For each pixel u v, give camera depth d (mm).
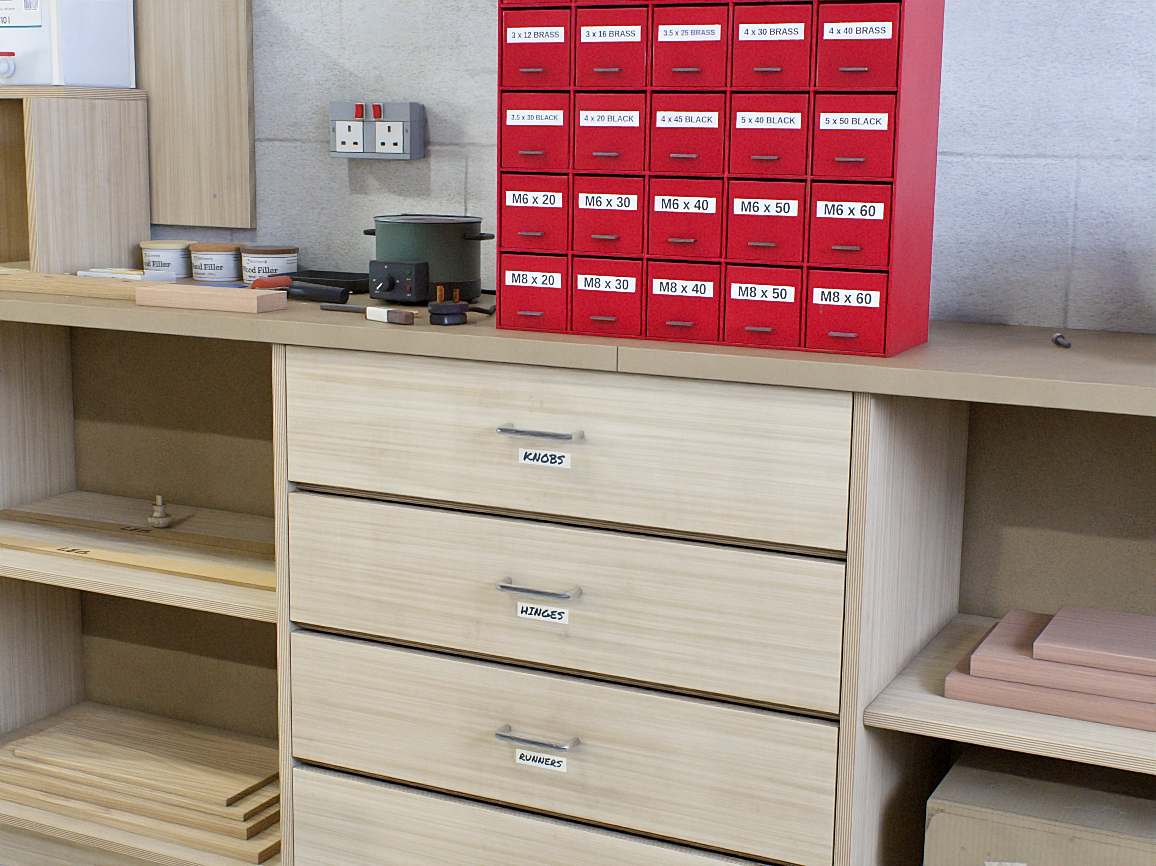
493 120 2513
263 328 2154
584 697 2041
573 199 2014
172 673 2952
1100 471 2186
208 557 2536
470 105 2527
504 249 2061
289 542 2206
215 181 2737
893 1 1836
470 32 2508
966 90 2197
